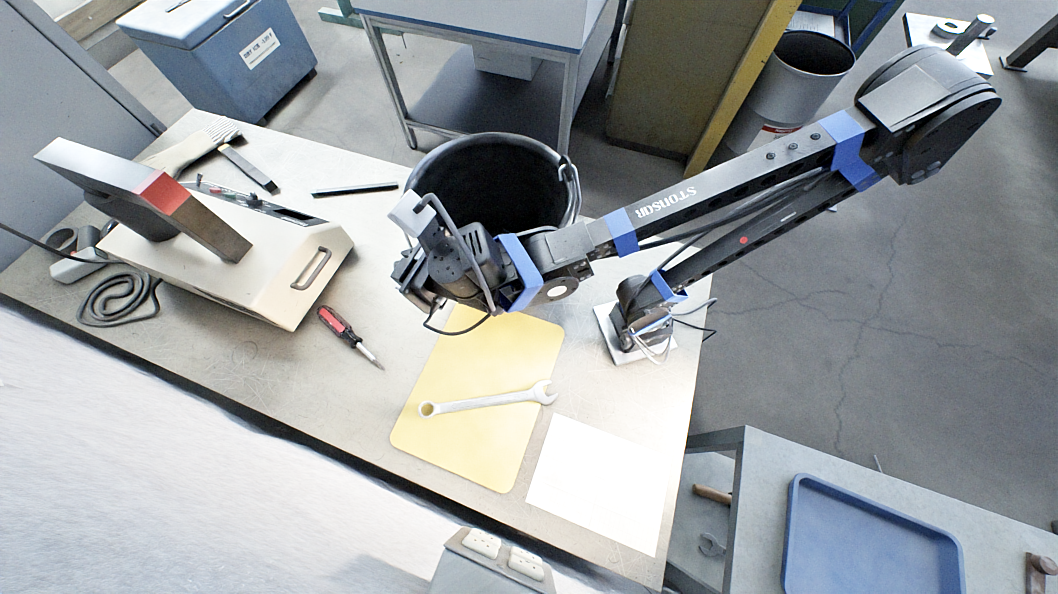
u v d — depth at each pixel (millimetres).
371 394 727
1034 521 1330
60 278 837
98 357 770
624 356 740
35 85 883
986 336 1658
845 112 339
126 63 2807
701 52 1652
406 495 694
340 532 408
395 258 875
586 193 2099
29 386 476
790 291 1784
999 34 2742
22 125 883
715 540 910
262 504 390
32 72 872
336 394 729
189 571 219
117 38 2768
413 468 664
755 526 629
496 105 2111
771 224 475
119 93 1031
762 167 352
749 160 359
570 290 417
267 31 2223
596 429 688
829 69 1653
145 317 810
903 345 1647
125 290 850
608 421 694
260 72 2262
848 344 1655
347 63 2735
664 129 2042
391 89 1939
